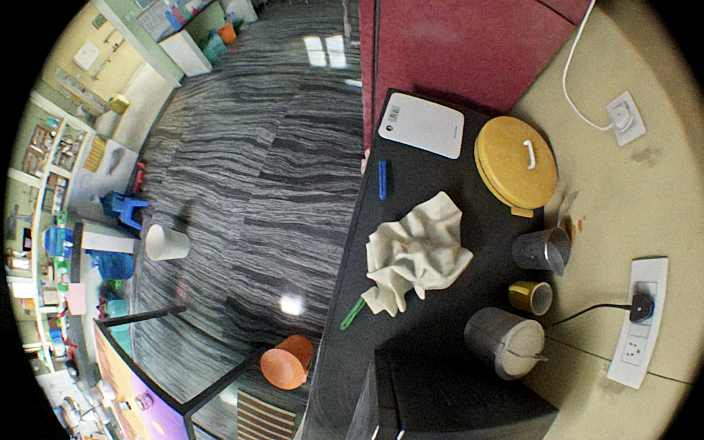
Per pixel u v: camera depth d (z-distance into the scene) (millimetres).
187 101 1549
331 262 1286
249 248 1302
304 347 1082
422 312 457
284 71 1543
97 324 395
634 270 162
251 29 1732
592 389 160
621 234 212
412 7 353
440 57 507
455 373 350
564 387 231
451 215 450
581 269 312
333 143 1407
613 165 235
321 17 1709
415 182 503
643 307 114
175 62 1317
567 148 394
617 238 221
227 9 1447
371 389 299
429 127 507
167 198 1373
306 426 406
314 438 398
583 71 268
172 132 1488
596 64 209
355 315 442
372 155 514
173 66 1326
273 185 1366
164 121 1525
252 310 1239
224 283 1266
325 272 1277
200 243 1310
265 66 1568
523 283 422
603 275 244
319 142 1410
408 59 552
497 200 495
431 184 502
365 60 596
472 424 183
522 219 487
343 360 441
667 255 91
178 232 1234
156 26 740
